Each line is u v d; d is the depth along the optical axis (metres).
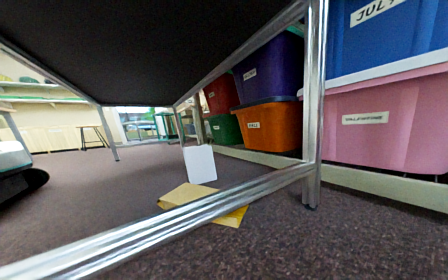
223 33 0.430
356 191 0.518
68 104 2.923
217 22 0.383
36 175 0.774
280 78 0.692
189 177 0.728
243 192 0.241
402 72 0.328
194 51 0.519
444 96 0.317
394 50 0.369
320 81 0.329
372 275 0.241
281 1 0.331
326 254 0.285
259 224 0.383
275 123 0.743
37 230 0.423
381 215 0.385
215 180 0.720
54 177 0.981
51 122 2.829
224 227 0.381
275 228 0.364
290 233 0.345
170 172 0.909
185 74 0.732
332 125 0.517
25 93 2.603
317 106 0.339
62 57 0.498
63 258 0.141
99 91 0.916
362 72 0.380
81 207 0.541
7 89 2.490
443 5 0.298
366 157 0.470
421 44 0.333
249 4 0.333
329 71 0.496
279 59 0.659
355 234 0.328
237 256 0.294
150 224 0.183
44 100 2.567
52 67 0.564
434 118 0.337
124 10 0.325
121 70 0.633
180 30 0.404
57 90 2.813
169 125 4.089
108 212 0.494
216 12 0.349
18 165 0.580
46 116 2.782
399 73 0.332
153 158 1.418
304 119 0.372
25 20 0.334
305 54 0.333
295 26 0.859
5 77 2.342
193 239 0.347
